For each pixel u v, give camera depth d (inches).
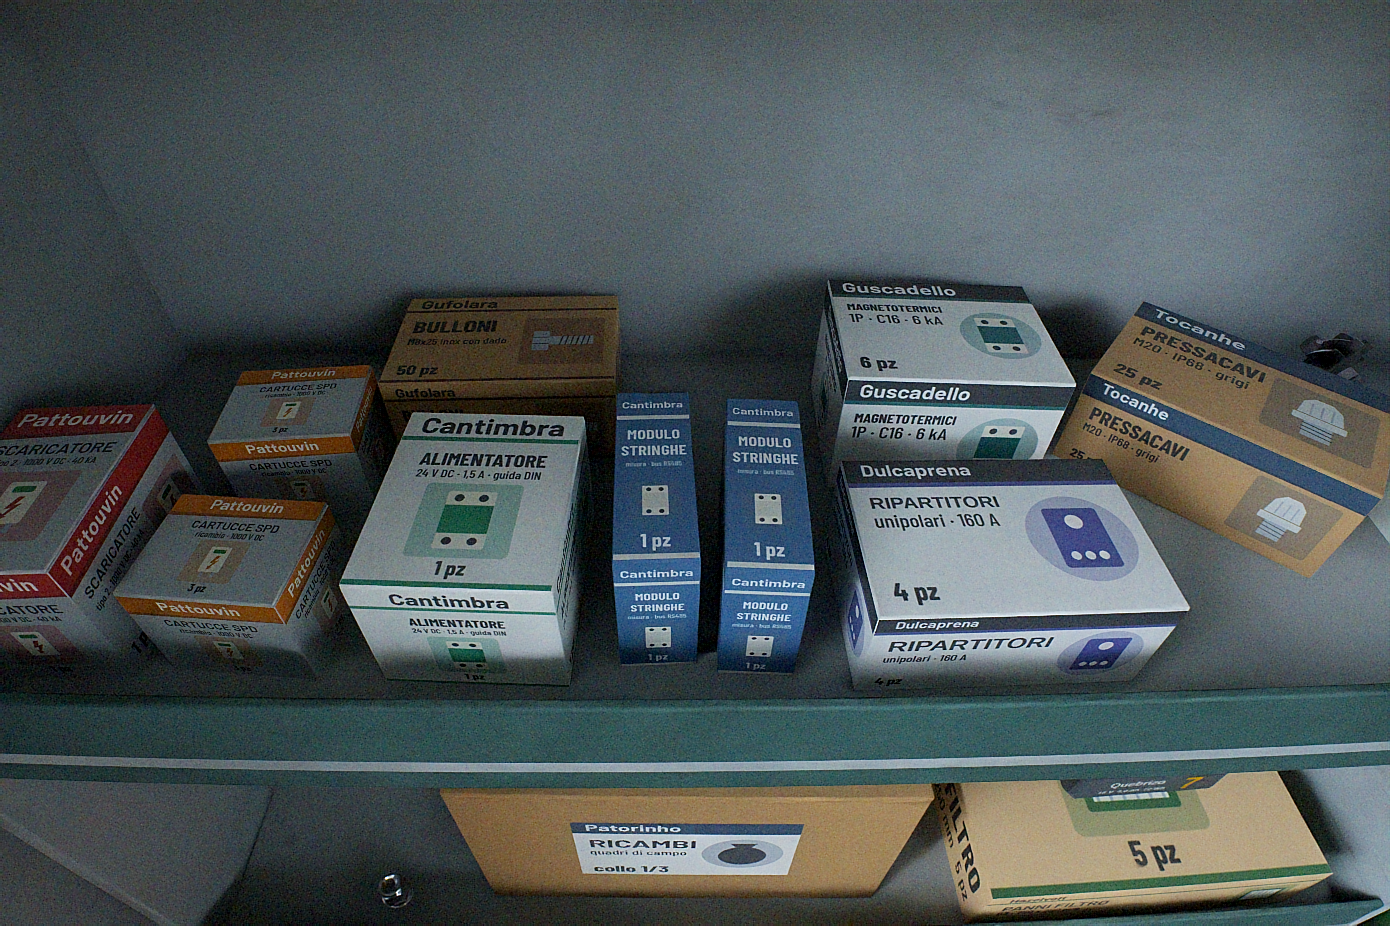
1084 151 17.30
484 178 17.54
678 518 12.56
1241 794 23.01
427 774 13.04
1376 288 19.93
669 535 12.29
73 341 16.59
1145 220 18.52
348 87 16.04
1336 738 13.00
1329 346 19.77
